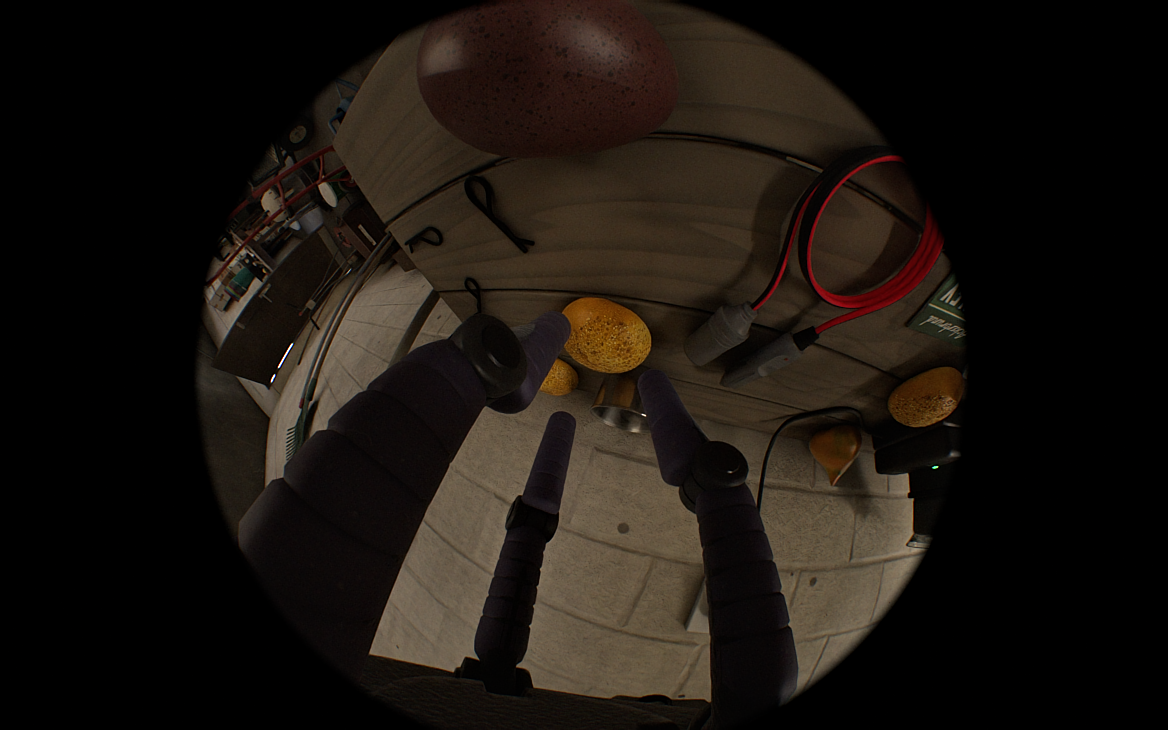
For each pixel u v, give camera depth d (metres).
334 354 0.698
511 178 0.079
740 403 0.196
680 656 0.108
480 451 0.310
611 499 0.247
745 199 0.054
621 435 0.288
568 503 0.253
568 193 0.082
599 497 0.251
